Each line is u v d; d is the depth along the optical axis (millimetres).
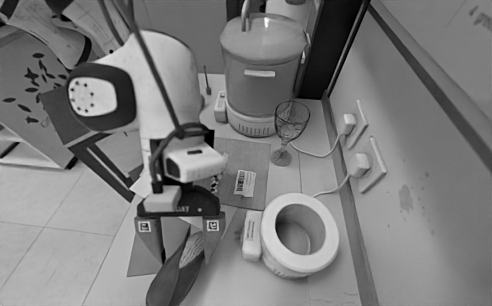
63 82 1465
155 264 402
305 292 378
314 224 367
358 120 439
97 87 232
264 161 557
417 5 299
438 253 238
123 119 244
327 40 573
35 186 1526
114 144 1783
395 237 310
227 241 433
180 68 238
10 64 1150
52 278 1161
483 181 198
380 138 370
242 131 606
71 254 1239
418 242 267
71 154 1582
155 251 326
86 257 1229
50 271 1183
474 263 199
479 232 197
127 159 1682
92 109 240
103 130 264
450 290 220
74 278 1162
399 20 337
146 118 249
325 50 596
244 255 366
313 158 570
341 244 430
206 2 1519
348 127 452
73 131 698
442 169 242
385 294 320
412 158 290
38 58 1289
